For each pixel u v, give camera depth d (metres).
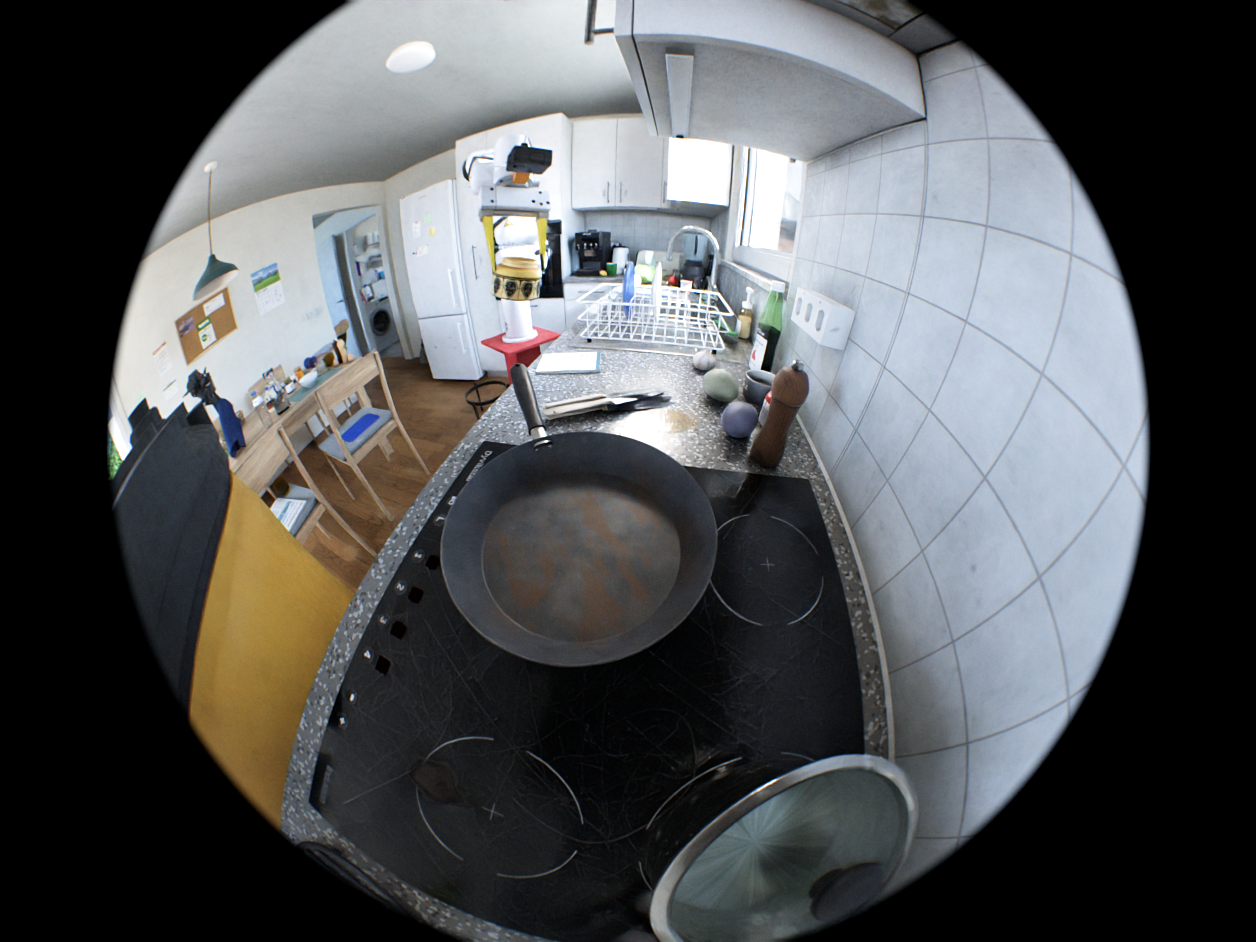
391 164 1.383
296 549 0.368
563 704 0.182
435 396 2.368
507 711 0.170
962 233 0.105
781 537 0.319
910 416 0.228
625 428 0.491
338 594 0.451
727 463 0.430
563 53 0.580
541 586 0.265
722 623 0.243
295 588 0.282
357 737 0.099
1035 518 0.061
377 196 1.736
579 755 0.147
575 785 0.124
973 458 0.136
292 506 0.742
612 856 0.069
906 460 0.231
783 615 0.243
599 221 2.098
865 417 0.317
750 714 0.171
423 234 1.658
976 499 0.128
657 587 0.270
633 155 1.469
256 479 0.463
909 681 0.134
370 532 1.221
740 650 0.220
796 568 0.285
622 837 0.086
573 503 0.351
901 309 0.230
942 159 0.080
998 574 0.085
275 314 1.133
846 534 0.321
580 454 0.391
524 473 0.367
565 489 0.368
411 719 0.139
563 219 1.701
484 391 2.420
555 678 0.200
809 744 0.135
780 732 0.152
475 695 0.175
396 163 1.414
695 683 0.199
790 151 0.347
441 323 2.175
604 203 1.736
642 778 0.132
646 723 0.172
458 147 1.258
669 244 1.003
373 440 1.188
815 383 0.469
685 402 0.563
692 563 0.272
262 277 0.854
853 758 0.071
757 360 0.639
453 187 1.466
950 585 0.135
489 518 0.320
